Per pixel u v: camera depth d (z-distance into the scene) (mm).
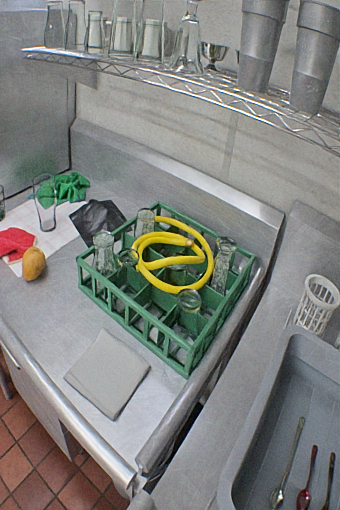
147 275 740
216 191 955
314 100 503
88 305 784
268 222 874
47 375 566
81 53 751
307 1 429
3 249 840
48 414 1060
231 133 886
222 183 956
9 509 1017
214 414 600
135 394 622
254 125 834
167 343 660
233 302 831
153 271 922
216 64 831
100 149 1198
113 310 764
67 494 1136
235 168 923
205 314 823
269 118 799
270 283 939
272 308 859
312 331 738
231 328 733
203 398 1447
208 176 979
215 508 462
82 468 1237
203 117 924
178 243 891
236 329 797
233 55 790
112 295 738
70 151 1333
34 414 1281
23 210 1056
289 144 791
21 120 1044
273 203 886
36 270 792
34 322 710
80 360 646
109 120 1171
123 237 925
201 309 832
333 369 598
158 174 1061
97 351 672
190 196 1012
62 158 1303
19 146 1079
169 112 992
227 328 727
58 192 1136
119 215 1118
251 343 754
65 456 1260
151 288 785
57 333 701
